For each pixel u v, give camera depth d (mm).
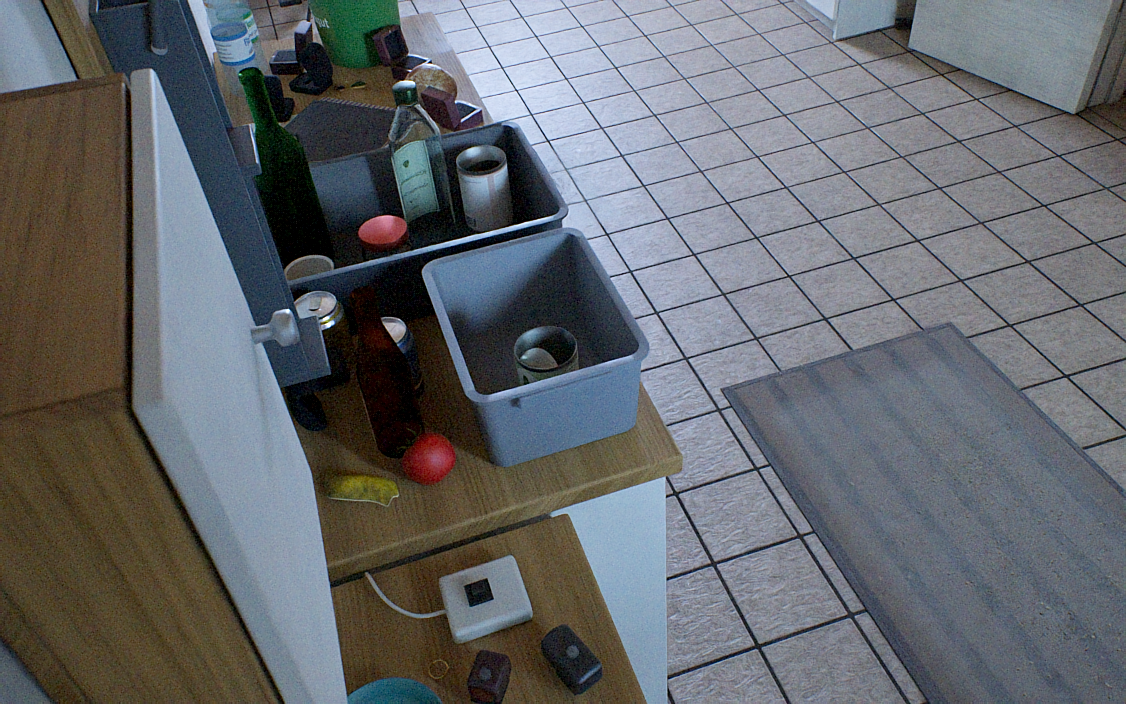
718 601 2022
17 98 493
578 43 4006
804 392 2440
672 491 2244
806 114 3450
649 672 1443
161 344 346
